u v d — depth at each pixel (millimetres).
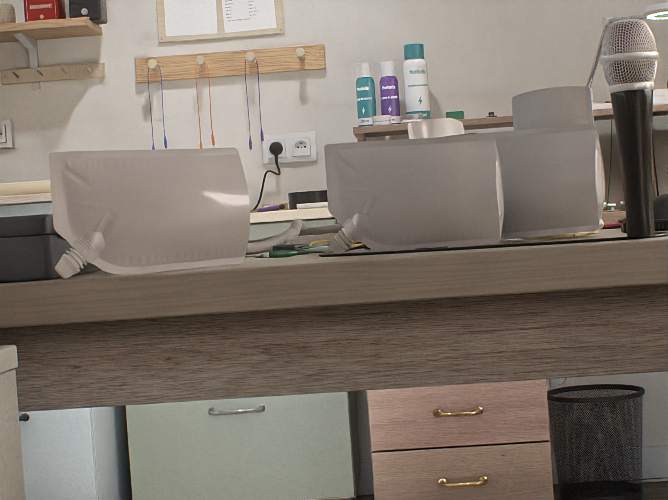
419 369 1192
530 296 1186
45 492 3273
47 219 1188
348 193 1322
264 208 3583
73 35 3804
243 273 1151
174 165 1192
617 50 1161
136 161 1183
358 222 1315
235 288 1152
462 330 1189
